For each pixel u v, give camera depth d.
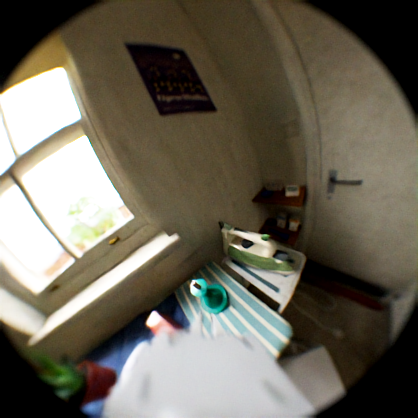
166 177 0.307
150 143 0.258
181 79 0.241
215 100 0.345
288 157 0.428
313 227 0.484
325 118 0.192
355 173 0.191
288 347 0.282
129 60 0.130
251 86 0.314
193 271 0.431
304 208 0.493
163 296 0.361
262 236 0.242
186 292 0.314
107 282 0.235
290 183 0.500
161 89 0.221
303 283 0.585
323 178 0.327
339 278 0.380
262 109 0.367
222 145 0.408
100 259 0.291
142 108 0.215
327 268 0.463
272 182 0.545
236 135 0.449
